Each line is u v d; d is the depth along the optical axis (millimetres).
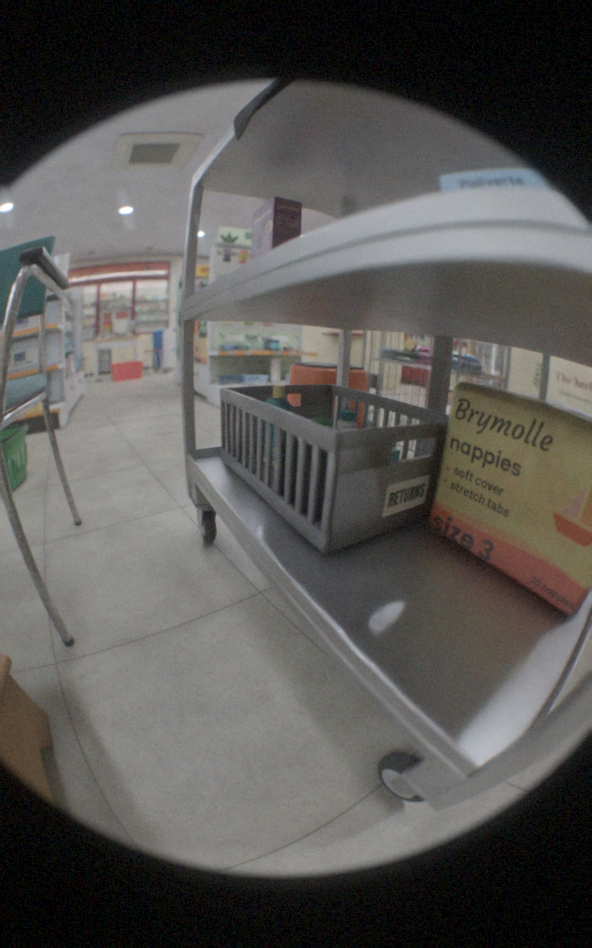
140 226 4187
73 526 834
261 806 244
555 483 284
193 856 142
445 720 192
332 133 270
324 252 205
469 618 306
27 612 497
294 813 234
